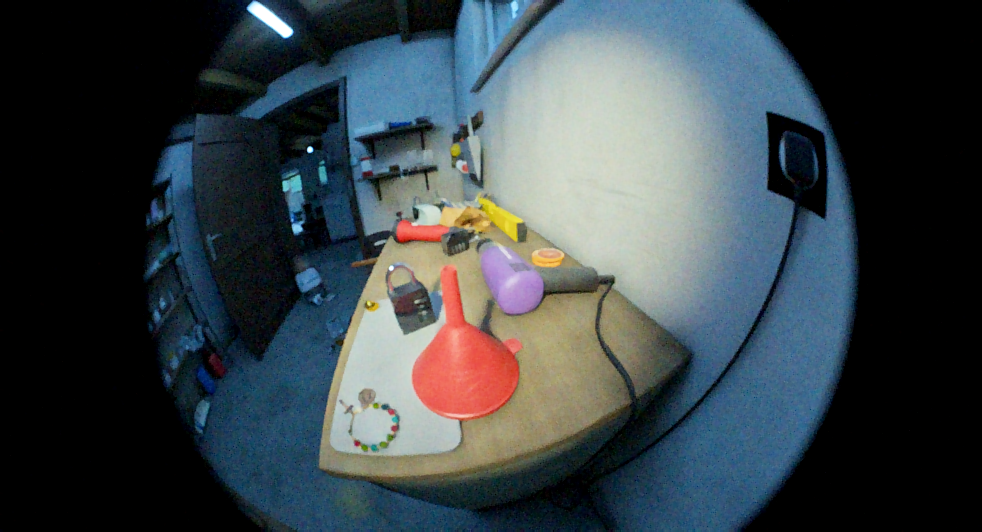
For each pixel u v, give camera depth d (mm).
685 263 211
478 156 930
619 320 279
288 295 1573
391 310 324
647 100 194
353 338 269
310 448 546
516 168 685
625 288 330
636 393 176
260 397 665
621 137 264
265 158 1148
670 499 156
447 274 162
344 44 952
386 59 1241
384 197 1817
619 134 265
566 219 471
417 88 1479
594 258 401
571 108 348
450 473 130
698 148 155
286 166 4283
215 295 850
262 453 342
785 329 74
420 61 1357
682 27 80
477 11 693
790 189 59
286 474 333
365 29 873
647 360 210
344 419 152
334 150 3152
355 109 1376
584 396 186
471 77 995
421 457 135
